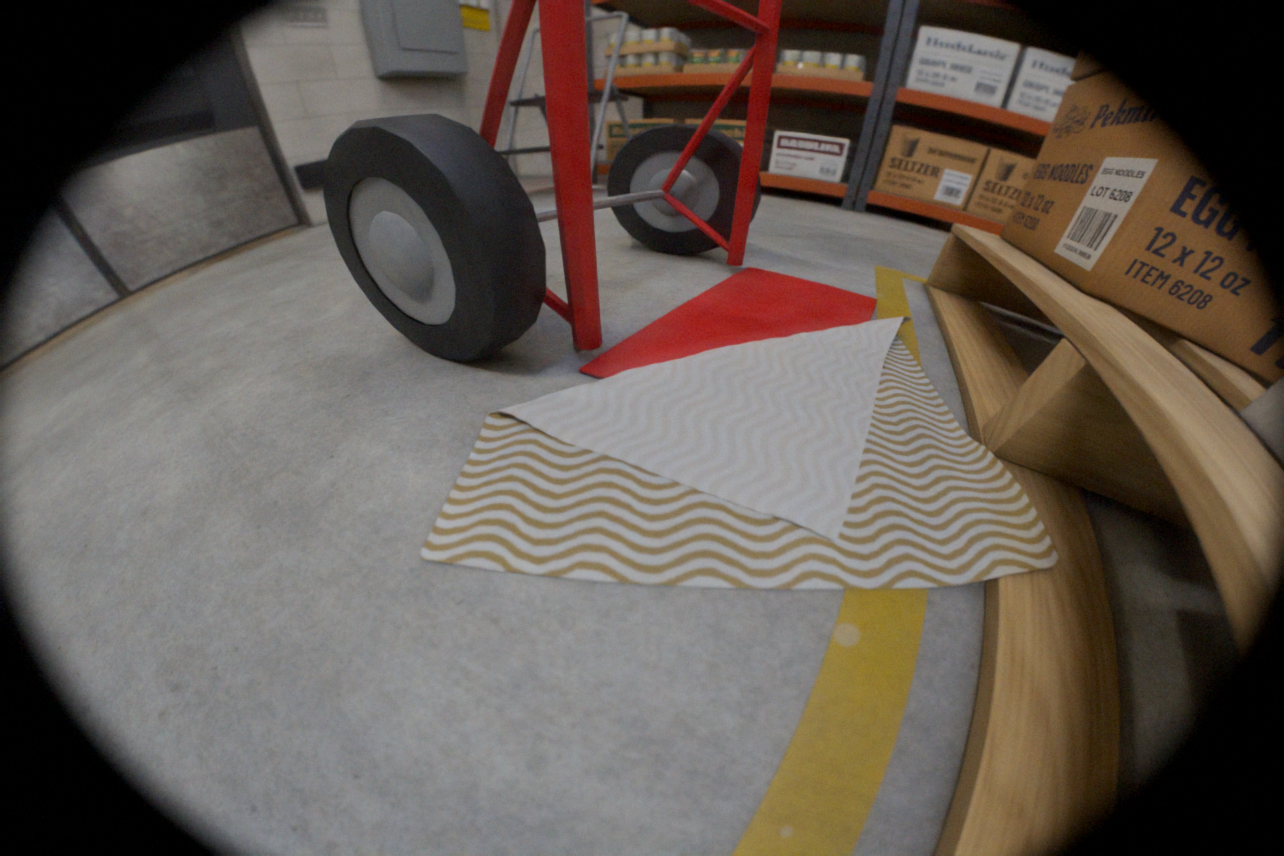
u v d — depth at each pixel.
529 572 0.192
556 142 0.180
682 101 1.481
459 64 1.235
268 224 1.190
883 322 0.366
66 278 0.586
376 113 1.207
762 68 0.273
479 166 0.173
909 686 0.141
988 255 0.311
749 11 0.894
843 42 0.954
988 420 0.266
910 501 0.224
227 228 1.043
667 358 0.332
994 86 0.636
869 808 0.099
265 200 1.113
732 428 0.267
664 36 0.905
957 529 0.203
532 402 0.274
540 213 0.334
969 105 0.724
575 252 0.248
